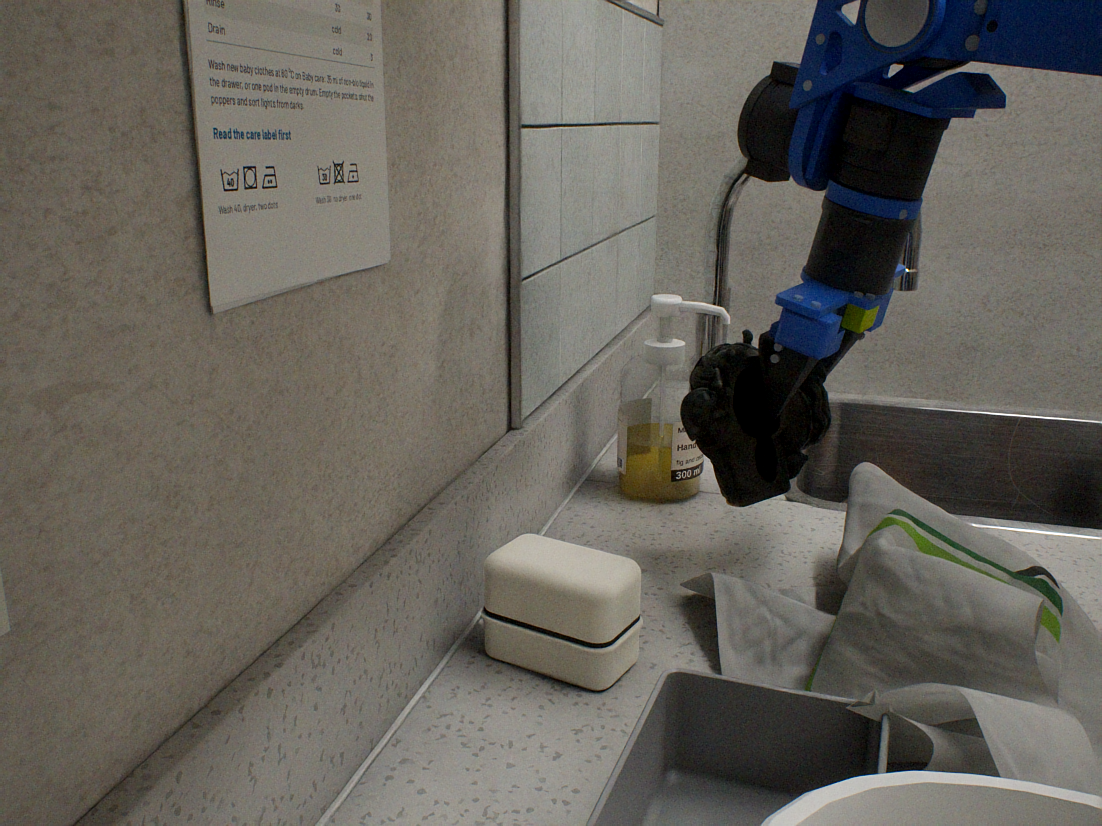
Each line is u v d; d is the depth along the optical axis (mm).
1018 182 1051
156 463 344
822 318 580
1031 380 1099
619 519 791
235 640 401
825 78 584
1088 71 492
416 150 528
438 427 590
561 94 752
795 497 837
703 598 663
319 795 447
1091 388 1085
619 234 983
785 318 586
